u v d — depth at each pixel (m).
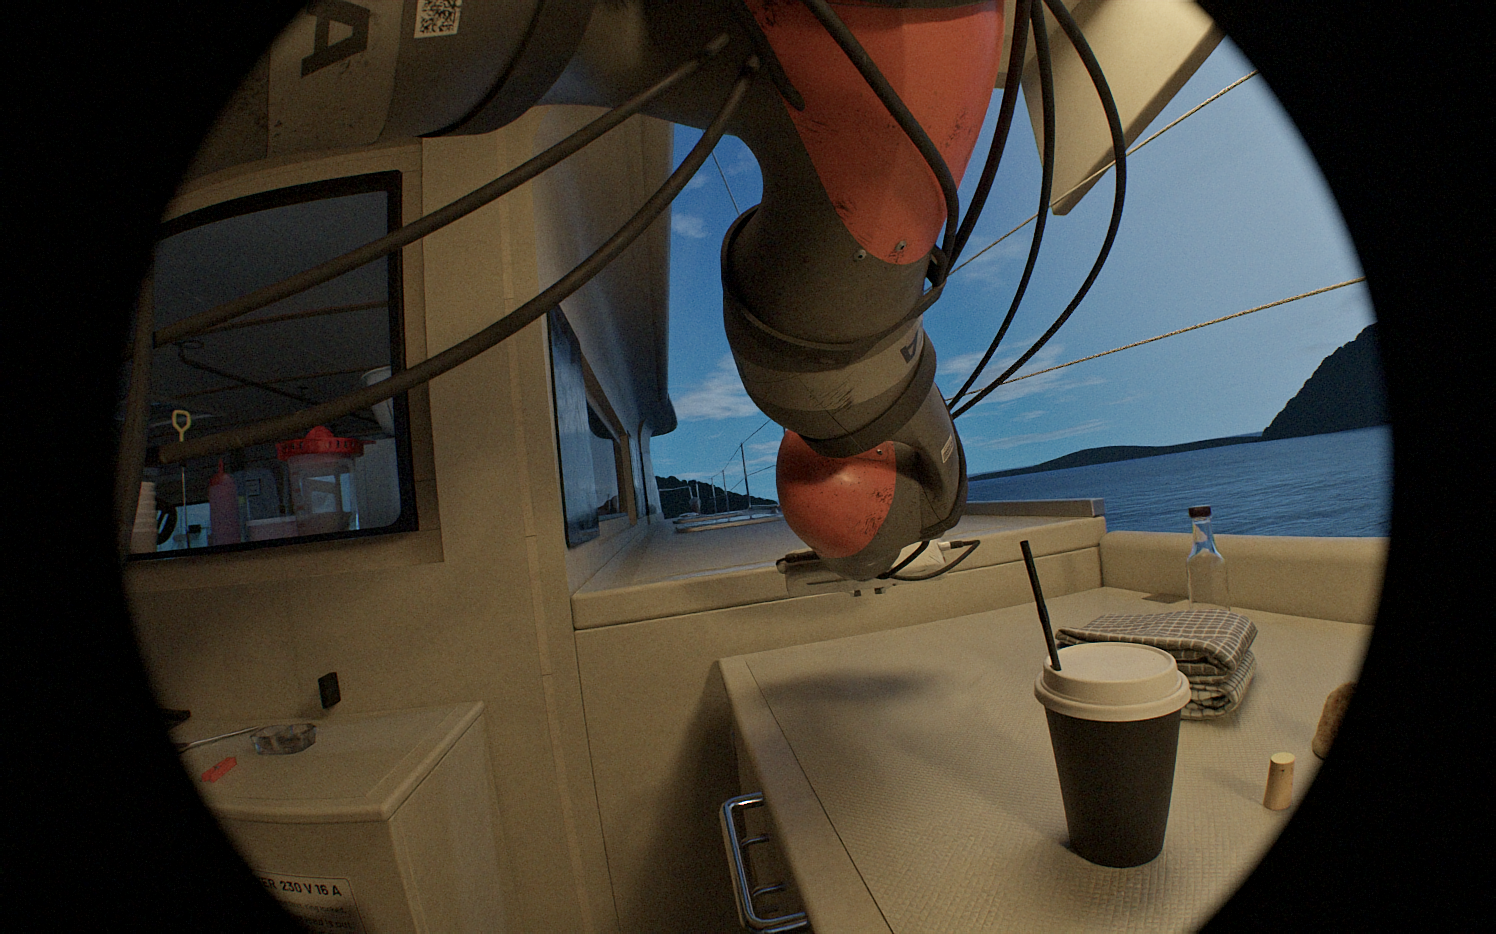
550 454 0.921
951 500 0.474
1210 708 0.448
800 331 0.313
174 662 0.791
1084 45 0.217
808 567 0.661
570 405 1.125
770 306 0.310
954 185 0.234
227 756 0.633
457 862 0.665
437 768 0.668
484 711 0.875
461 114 0.169
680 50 0.216
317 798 0.532
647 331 2.567
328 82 0.118
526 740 0.882
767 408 0.385
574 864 0.878
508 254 0.933
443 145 0.927
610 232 1.565
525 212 0.942
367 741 0.703
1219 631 0.480
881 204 0.237
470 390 0.908
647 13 0.212
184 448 0.139
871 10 0.174
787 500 0.479
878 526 0.474
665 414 4.833
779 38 0.191
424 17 0.118
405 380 0.159
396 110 0.141
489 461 0.905
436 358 0.163
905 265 0.282
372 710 0.847
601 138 1.154
